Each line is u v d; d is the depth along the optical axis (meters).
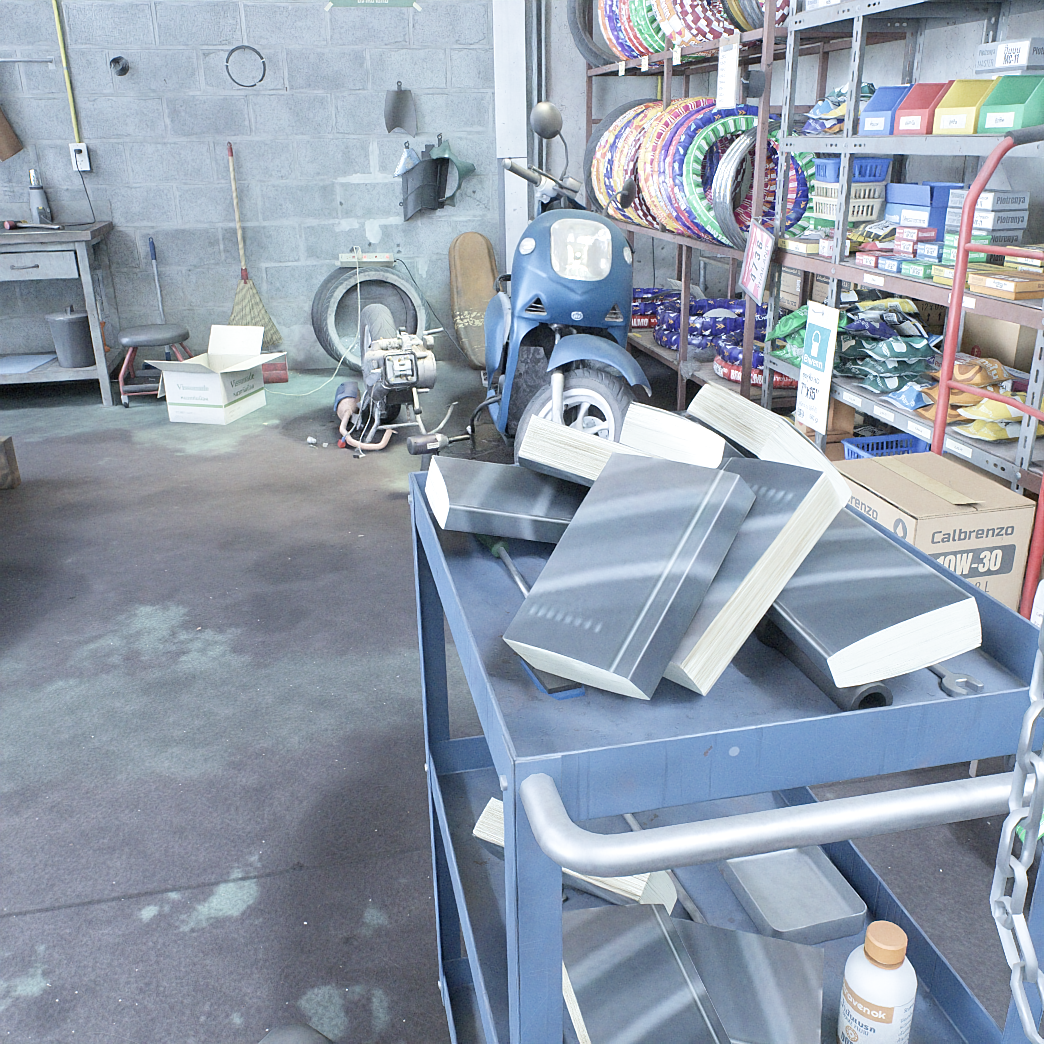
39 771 1.954
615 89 5.175
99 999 1.429
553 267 3.166
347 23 4.807
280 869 1.678
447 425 4.250
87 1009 1.413
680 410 4.214
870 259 2.798
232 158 4.879
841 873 1.017
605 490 0.753
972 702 0.619
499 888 1.008
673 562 0.684
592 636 0.671
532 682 0.732
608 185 4.497
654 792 0.591
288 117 4.900
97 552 2.999
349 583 2.754
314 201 5.061
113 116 4.740
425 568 1.094
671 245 5.531
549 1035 0.641
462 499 0.896
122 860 1.706
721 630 0.678
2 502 3.437
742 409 0.963
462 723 2.085
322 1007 1.409
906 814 0.535
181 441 4.099
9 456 3.545
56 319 4.516
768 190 3.977
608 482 0.757
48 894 1.632
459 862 1.045
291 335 5.273
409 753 1.987
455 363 5.416
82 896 1.626
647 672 0.654
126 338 4.542
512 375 3.337
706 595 0.692
